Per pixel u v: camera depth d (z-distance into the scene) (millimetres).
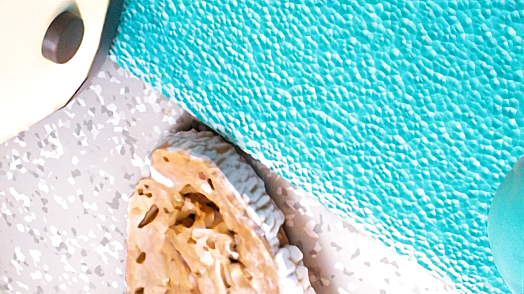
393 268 350
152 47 349
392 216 338
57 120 379
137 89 361
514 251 140
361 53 322
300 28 326
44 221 398
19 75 308
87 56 337
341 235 352
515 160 317
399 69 320
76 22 313
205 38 340
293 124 340
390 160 332
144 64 353
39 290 412
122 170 376
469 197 326
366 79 325
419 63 317
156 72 352
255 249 347
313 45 327
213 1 334
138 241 362
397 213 337
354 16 319
